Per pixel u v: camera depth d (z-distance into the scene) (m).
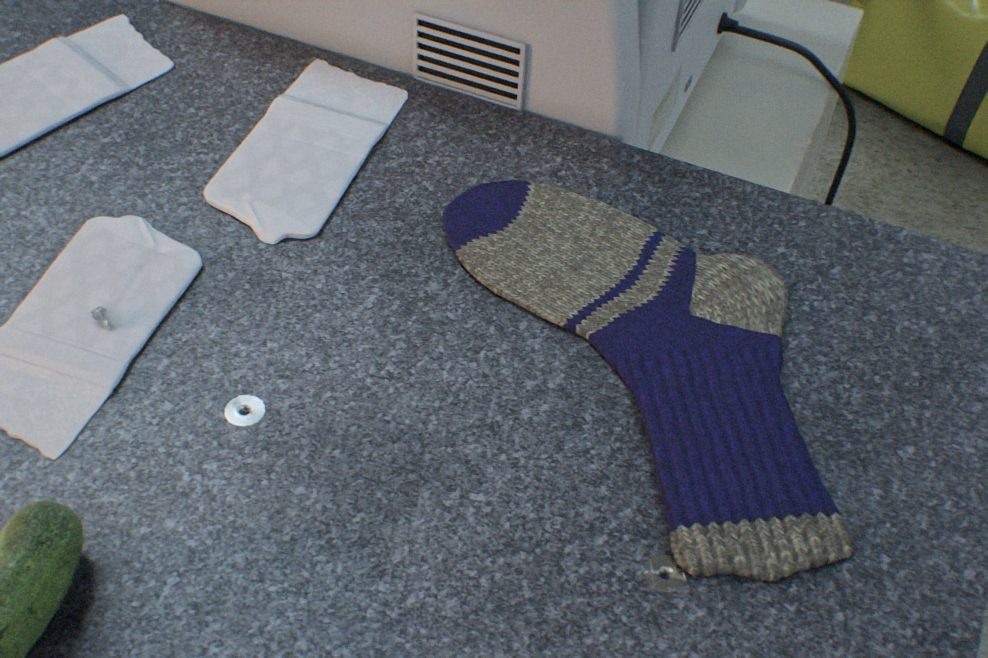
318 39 0.859
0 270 0.712
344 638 0.570
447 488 0.626
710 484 0.625
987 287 0.733
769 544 0.603
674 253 0.731
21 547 0.550
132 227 0.731
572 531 0.612
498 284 0.711
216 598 0.581
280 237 0.733
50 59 0.831
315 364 0.675
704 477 0.628
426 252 0.734
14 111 0.794
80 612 0.574
